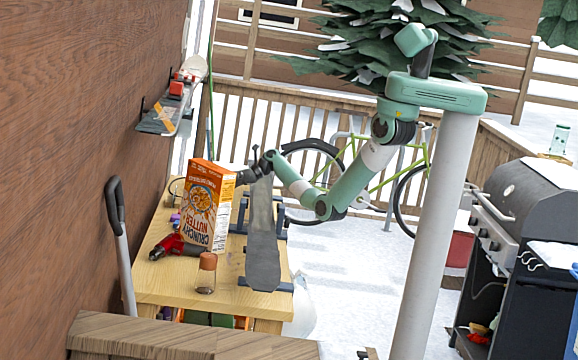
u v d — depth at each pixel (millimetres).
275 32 13071
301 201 2867
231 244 2861
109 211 1932
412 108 2482
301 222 6006
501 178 3932
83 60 1454
